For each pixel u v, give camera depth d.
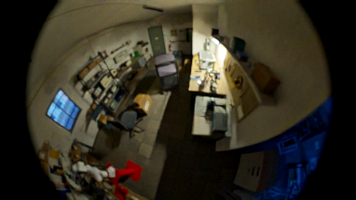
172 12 2.287
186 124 1.889
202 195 0.711
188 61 2.950
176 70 2.064
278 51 0.179
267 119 0.340
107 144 1.473
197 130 1.016
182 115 2.055
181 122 1.933
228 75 1.251
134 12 1.146
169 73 2.151
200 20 1.639
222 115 0.975
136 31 2.798
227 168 1.046
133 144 1.578
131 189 0.675
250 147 1.193
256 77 0.366
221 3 0.805
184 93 2.531
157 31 3.521
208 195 0.683
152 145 1.585
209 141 1.553
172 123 1.932
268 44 0.259
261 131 0.377
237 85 0.785
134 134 1.712
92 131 1.418
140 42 2.996
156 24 3.123
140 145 1.575
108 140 1.563
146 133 1.782
